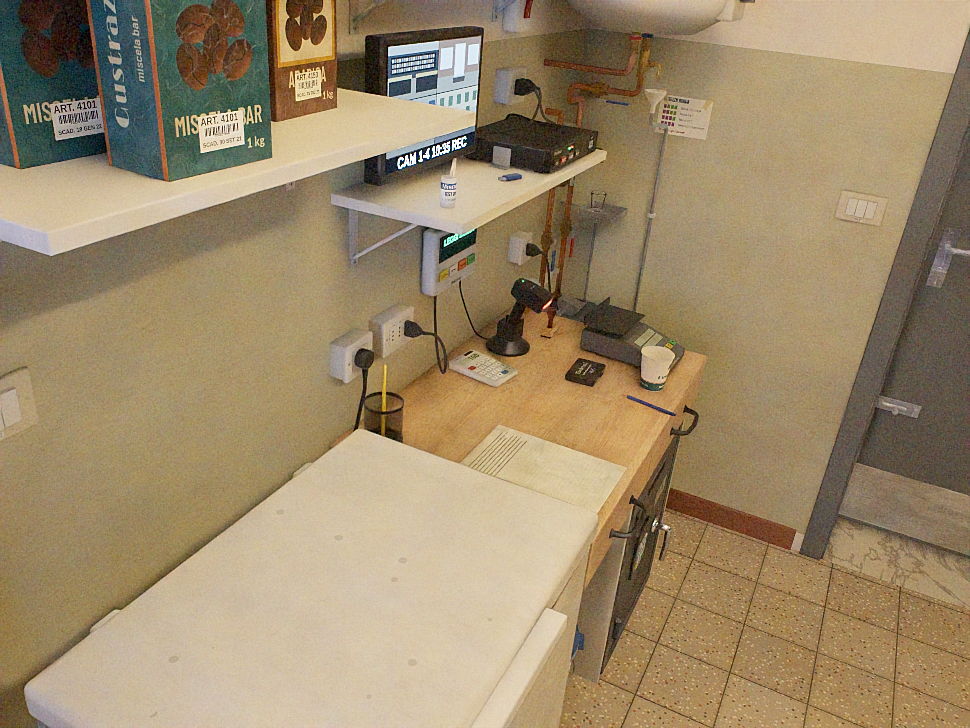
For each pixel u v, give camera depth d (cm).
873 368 231.9
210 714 97.0
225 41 77.4
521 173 166.5
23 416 98.7
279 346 142.4
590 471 164.3
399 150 140.5
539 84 212.7
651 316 258.2
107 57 74.3
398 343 172.7
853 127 211.9
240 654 105.3
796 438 251.8
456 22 166.7
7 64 72.6
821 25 206.5
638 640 226.5
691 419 265.7
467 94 157.0
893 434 263.6
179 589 114.6
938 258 237.7
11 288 93.6
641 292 256.6
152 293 112.9
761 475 262.0
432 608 115.1
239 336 132.0
